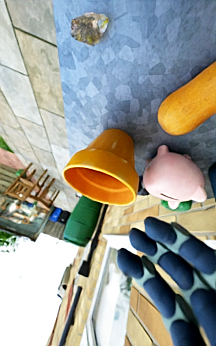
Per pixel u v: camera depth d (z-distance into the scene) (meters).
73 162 0.162
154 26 0.120
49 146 1.954
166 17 0.113
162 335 0.317
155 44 0.129
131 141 0.233
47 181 3.669
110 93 0.185
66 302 2.442
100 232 1.713
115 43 0.138
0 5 0.751
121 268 0.063
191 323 0.051
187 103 0.124
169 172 0.186
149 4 0.110
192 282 0.056
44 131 1.668
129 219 0.870
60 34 0.147
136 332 0.404
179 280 0.058
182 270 0.059
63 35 0.147
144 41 0.130
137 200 0.864
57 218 7.582
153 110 0.186
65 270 5.402
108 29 0.131
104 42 0.140
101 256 1.292
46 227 7.583
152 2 0.109
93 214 2.078
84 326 1.010
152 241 0.067
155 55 0.136
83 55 0.157
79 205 2.139
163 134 0.214
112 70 0.160
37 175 3.482
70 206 6.098
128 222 0.866
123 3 0.114
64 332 1.194
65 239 1.870
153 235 0.059
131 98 0.182
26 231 7.172
